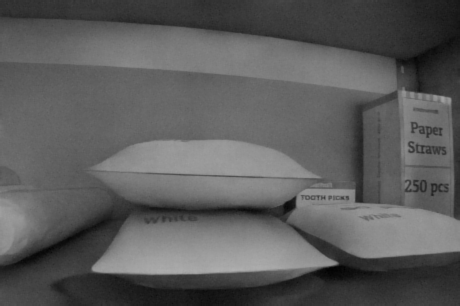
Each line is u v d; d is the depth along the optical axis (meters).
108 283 0.194
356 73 0.650
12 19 0.525
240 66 0.601
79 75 0.543
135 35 0.567
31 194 0.237
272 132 0.603
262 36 0.615
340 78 0.642
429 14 0.463
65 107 0.534
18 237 0.196
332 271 0.242
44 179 0.518
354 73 0.649
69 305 0.153
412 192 0.445
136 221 0.182
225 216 0.197
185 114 0.574
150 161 0.163
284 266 0.158
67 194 0.308
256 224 0.189
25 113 0.519
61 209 0.268
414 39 0.556
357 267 0.214
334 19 0.515
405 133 0.451
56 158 0.525
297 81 0.622
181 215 0.192
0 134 0.508
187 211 0.204
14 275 0.189
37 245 0.218
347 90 0.643
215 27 0.568
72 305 0.153
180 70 0.579
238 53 0.603
